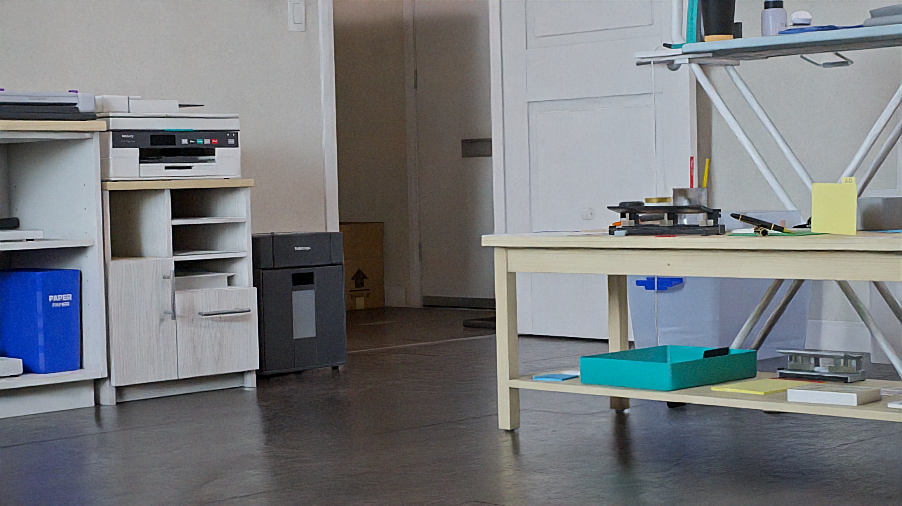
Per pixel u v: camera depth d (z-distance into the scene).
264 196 5.587
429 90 7.887
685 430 3.927
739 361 3.849
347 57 8.263
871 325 4.008
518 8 6.308
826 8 5.576
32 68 4.974
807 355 3.829
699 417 4.133
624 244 3.671
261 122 5.575
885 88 5.440
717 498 3.092
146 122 4.722
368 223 8.156
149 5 5.260
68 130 4.492
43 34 4.998
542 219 6.274
